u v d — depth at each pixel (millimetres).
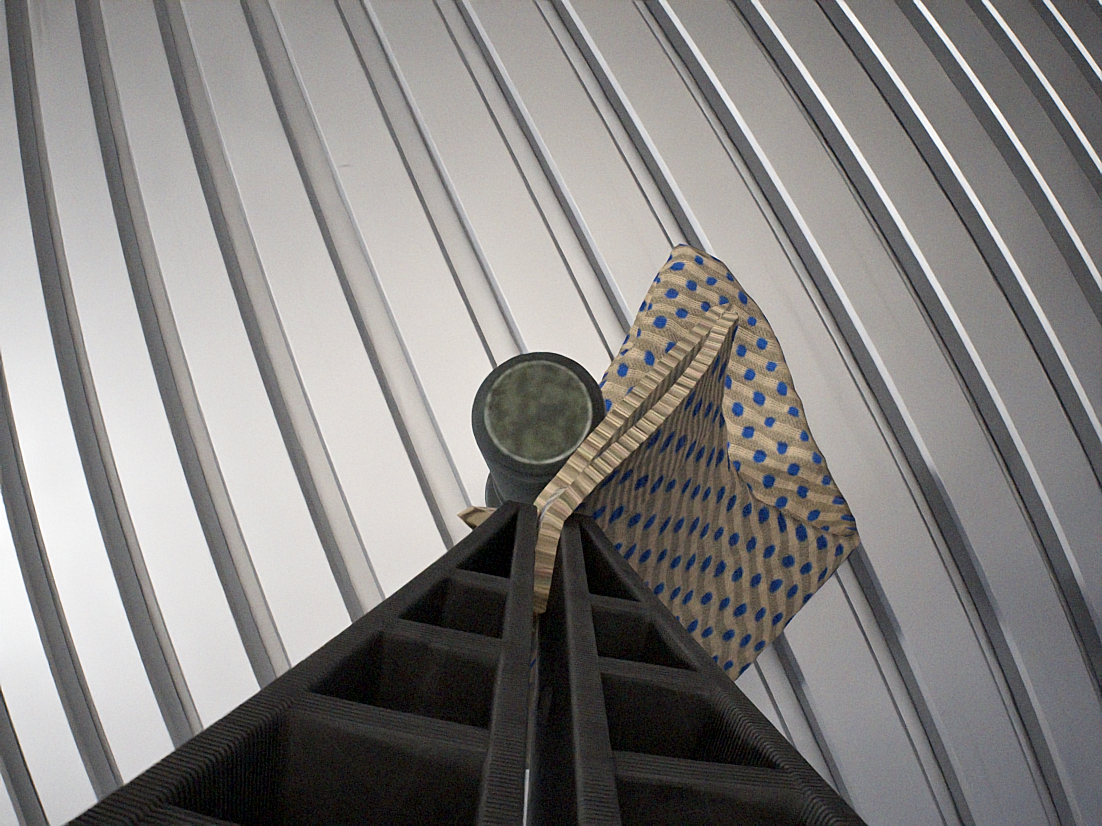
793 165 232
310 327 218
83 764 188
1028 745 201
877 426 212
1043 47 247
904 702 205
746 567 168
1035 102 240
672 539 140
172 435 211
